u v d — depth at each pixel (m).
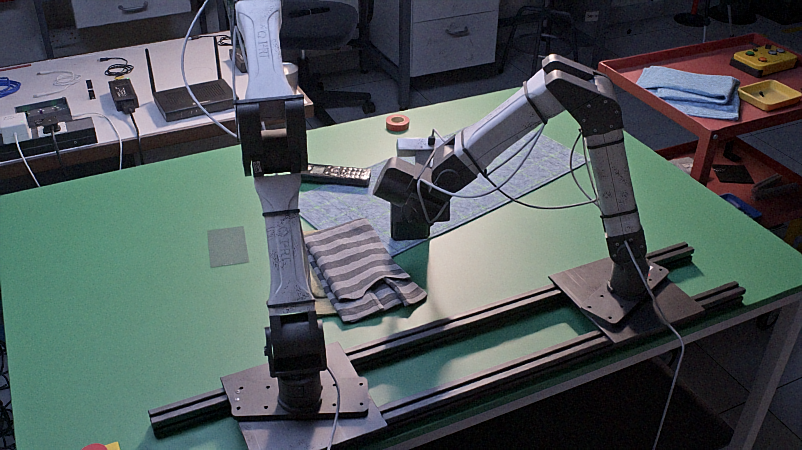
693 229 1.625
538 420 1.872
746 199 2.190
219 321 1.378
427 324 1.333
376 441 1.166
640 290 1.362
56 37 3.352
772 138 3.530
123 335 1.345
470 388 1.214
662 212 1.675
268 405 1.160
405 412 1.174
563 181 1.774
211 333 1.353
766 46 2.160
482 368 1.292
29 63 2.231
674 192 1.741
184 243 1.565
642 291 1.369
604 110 1.155
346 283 1.425
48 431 1.170
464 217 1.644
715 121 1.868
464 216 1.647
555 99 1.165
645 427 1.856
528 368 1.251
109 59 2.247
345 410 1.154
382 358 1.292
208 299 1.426
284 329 1.103
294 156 1.102
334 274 1.430
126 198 1.697
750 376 2.311
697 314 1.358
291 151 1.101
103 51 2.303
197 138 1.939
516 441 1.820
